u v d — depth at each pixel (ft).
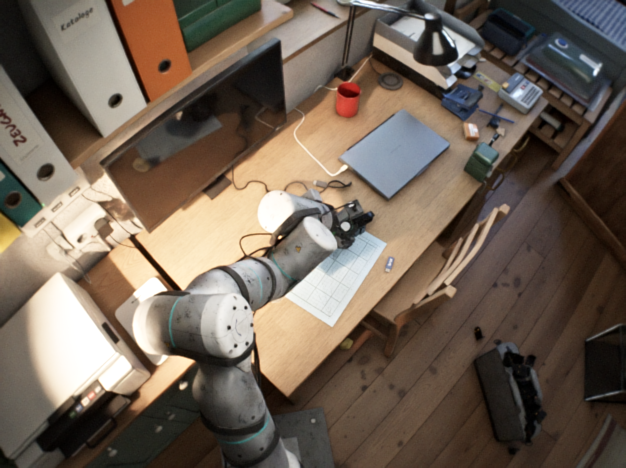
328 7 4.713
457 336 6.214
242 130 3.834
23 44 2.188
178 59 2.285
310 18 4.609
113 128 2.250
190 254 4.154
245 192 4.462
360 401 5.820
